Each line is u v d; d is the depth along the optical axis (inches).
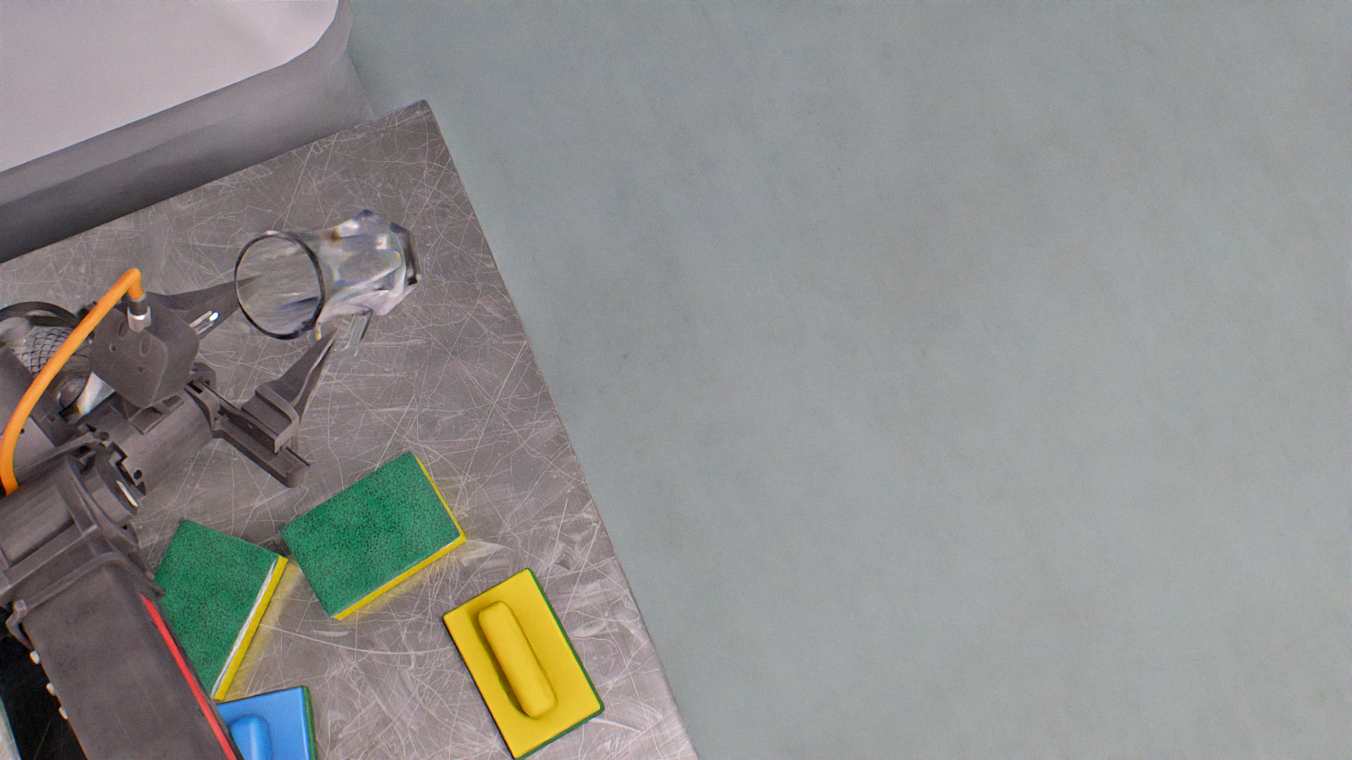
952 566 88.50
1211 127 94.20
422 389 56.50
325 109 64.39
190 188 65.64
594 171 93.47
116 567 40.53
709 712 86.74
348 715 54.06
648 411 90.35
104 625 39.61
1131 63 95.06
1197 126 94.21
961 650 87.51
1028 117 94.30
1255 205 93.15
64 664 39.32
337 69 63.20
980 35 95.43
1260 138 94.05
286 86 59.39
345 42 60.18
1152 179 93.48
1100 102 94.52
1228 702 86.99
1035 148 93.88
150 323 43.66
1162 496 89.41
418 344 56.85
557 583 55.02
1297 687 87.19
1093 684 87.15
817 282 92.04
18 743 53.64
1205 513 89.21
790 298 91.83
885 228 92.77
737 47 95.21
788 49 95.19
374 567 53.90
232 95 58.50
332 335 48.81
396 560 53.95
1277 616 88.00
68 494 41.45
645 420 90.23
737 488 89.40
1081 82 94.79
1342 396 90.70
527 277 92.04
